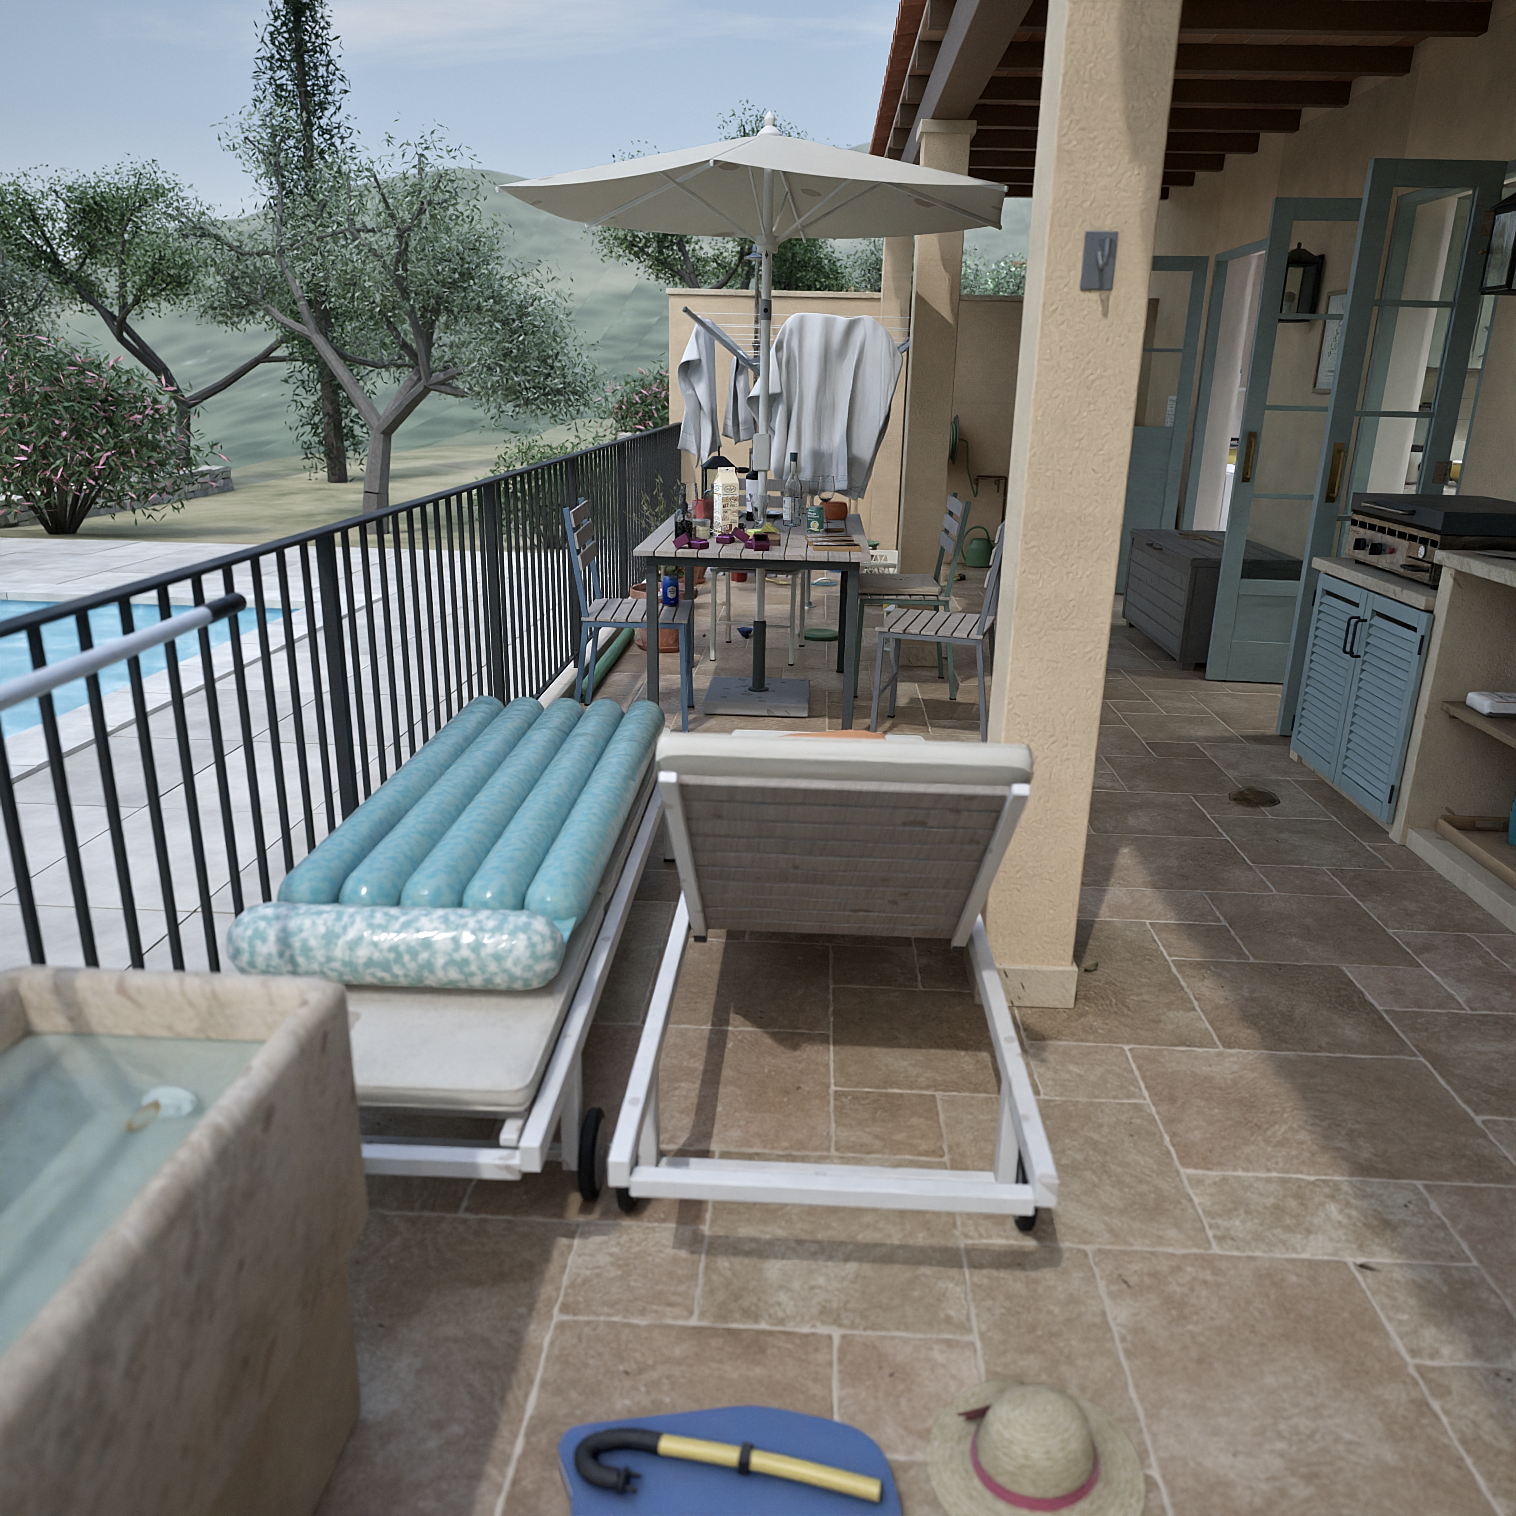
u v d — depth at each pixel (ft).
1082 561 7.653
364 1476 4.864
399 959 6.157
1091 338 7.231
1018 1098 5.837
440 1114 5.674
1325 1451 5.080
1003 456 28.994
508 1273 5.977
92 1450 2.997
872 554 25.338
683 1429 4.978
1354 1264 6.174
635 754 9.308
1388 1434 5.170
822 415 20.421
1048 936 8.494
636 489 22.685
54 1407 2.835
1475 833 11.615
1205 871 11.151
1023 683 7.923
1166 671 18.968
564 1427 5.110
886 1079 7.710
